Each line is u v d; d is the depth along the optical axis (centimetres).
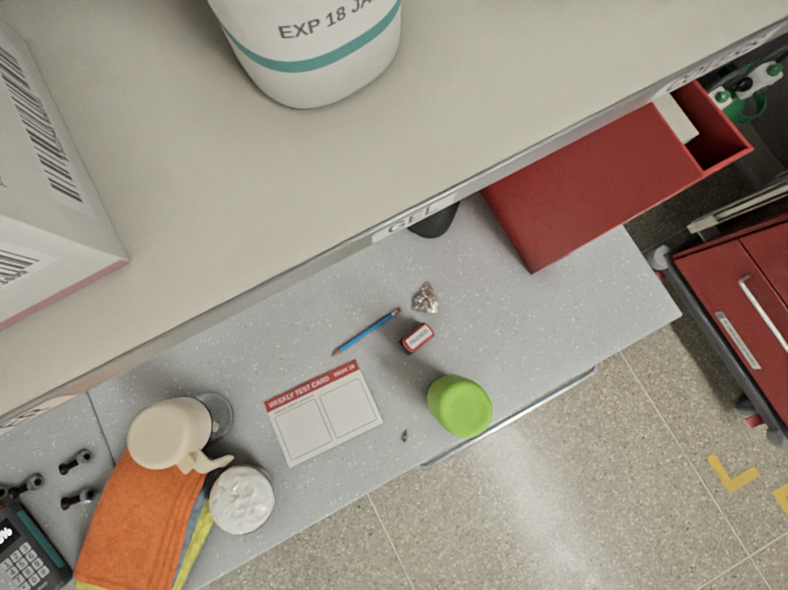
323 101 20.1
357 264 57.5
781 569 130.5
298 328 56.0
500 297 56.5
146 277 19.4
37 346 18.9
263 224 19.9
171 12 22.1
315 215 19.9
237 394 54.4
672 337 144.3
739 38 21.5
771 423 120.9
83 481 52.6
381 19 17.4
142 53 21.7
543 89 21.1
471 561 131.8
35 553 48.7
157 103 21.1
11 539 48.8
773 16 21.7
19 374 18.6
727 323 119.2
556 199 42.3
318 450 52.8
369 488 52.1
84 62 21.6
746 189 154.2
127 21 22.0
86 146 20.7
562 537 132.8
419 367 54.9
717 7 21.9
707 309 123.8
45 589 48.3
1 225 13.4
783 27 22.6
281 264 19.5
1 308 17.5
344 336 55.7
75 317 19.1
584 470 136.5
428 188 20.1
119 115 21.0
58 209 16.2
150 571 45.5
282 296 56.8
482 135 20.6
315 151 20.5
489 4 22.0
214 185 20.3
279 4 14.4
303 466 52.7
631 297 56.3
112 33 21.9
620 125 30.1
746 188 154.3
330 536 133.5
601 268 57.1
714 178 155.1
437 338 55.5
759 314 108.3
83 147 20.7
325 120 20.9
